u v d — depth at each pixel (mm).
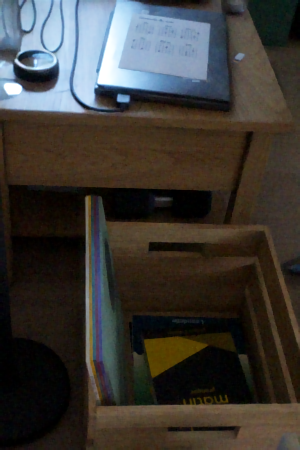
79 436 1066
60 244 1384
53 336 1207
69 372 1154
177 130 1067
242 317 1254
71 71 1071
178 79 1053
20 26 1166
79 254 1368
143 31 1162
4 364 1036
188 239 1127
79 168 1107
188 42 1149
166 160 1109
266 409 865
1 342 997
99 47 1150
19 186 1331
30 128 1042
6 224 1169
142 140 1076
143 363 1148
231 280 1212
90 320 841
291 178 1640
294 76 2027
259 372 1135
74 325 1231
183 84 1043
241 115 1036
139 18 1198
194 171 1131
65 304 1266
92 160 1097
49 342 1196
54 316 1241
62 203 1307
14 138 1053
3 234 845
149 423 857
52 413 1062
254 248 1156
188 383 1102
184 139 1081
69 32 1179
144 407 847
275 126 1039
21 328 1213
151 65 1075
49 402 1075
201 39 1163
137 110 1015
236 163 1126
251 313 1202
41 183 1123
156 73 1060
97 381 828
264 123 1033
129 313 1251
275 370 1049
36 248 1368
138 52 1103
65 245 1383
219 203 1358
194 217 1312
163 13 1226
